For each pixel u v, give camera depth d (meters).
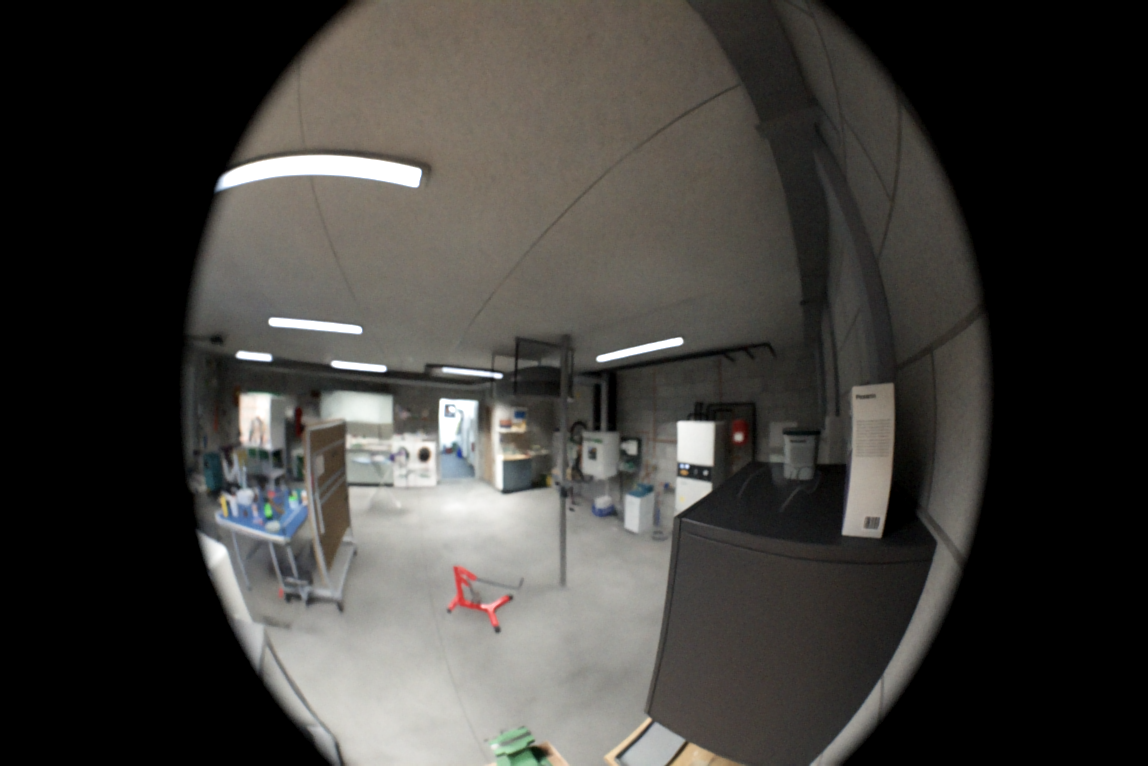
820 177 0.336
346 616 1.094
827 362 1.312
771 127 0.296
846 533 0.168
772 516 0.292
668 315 2.136
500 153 0.650
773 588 0.214
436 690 0.915
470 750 0.539
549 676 1.333
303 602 0.804
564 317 2.285
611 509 5.053
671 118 0.511
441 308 1.937
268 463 2.197
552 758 0.332
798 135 0.285
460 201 0.842
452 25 0.180
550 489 6.670
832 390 1.137
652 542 3.712
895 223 0.112
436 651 1.294
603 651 1.630
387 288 1.435
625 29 0.260
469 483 6.507
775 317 1.854
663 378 4.531
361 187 0.567
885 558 0.096
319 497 1.335
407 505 4.195
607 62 0.361
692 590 0.310
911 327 0.137
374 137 0.399
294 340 1.977
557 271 1.493
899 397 0.201
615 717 0.960
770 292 1.456
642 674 1.340
